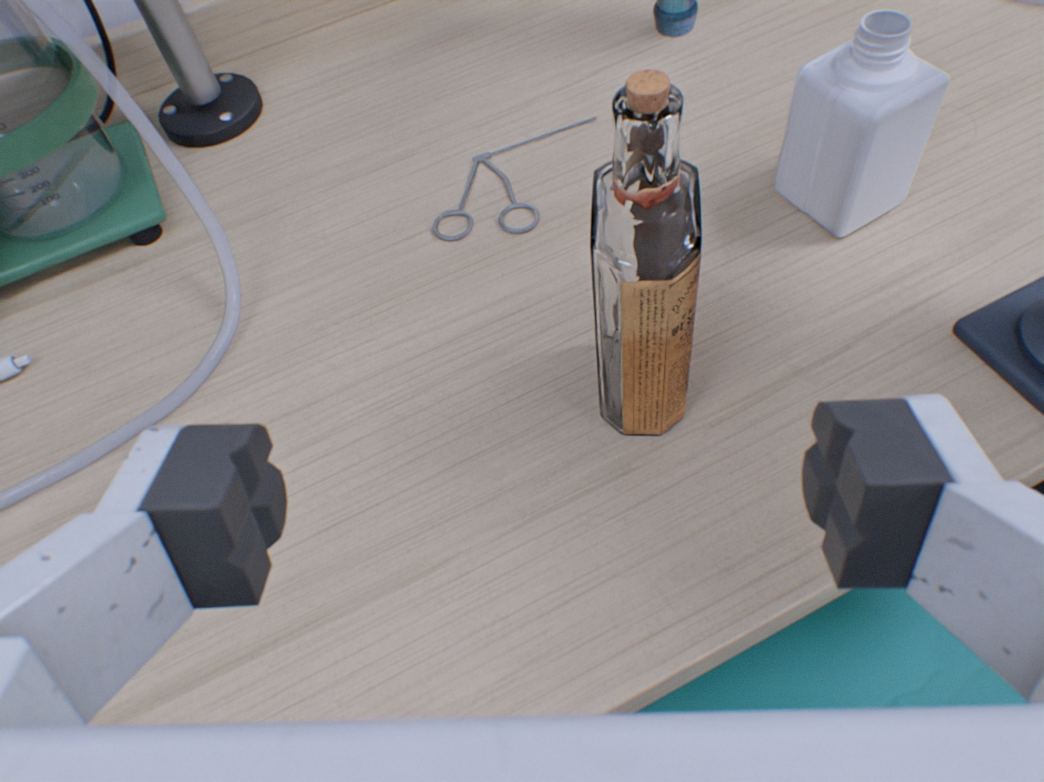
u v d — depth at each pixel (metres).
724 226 0.502
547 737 0.056
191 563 0.094
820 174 0.464
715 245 0.493
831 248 0.481
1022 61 0.560
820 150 0.455
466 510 0.408
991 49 0.571
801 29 0.611
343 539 0.407
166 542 0.092
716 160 0.537
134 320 0.514
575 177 0.544
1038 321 0.407
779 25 0.617
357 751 0.056
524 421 0.435
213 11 0.643
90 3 0.594
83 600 0.084
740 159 0.535
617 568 0.381
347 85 0.637
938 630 0.576
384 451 0.434
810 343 0.443
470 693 0.356
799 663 0.573
